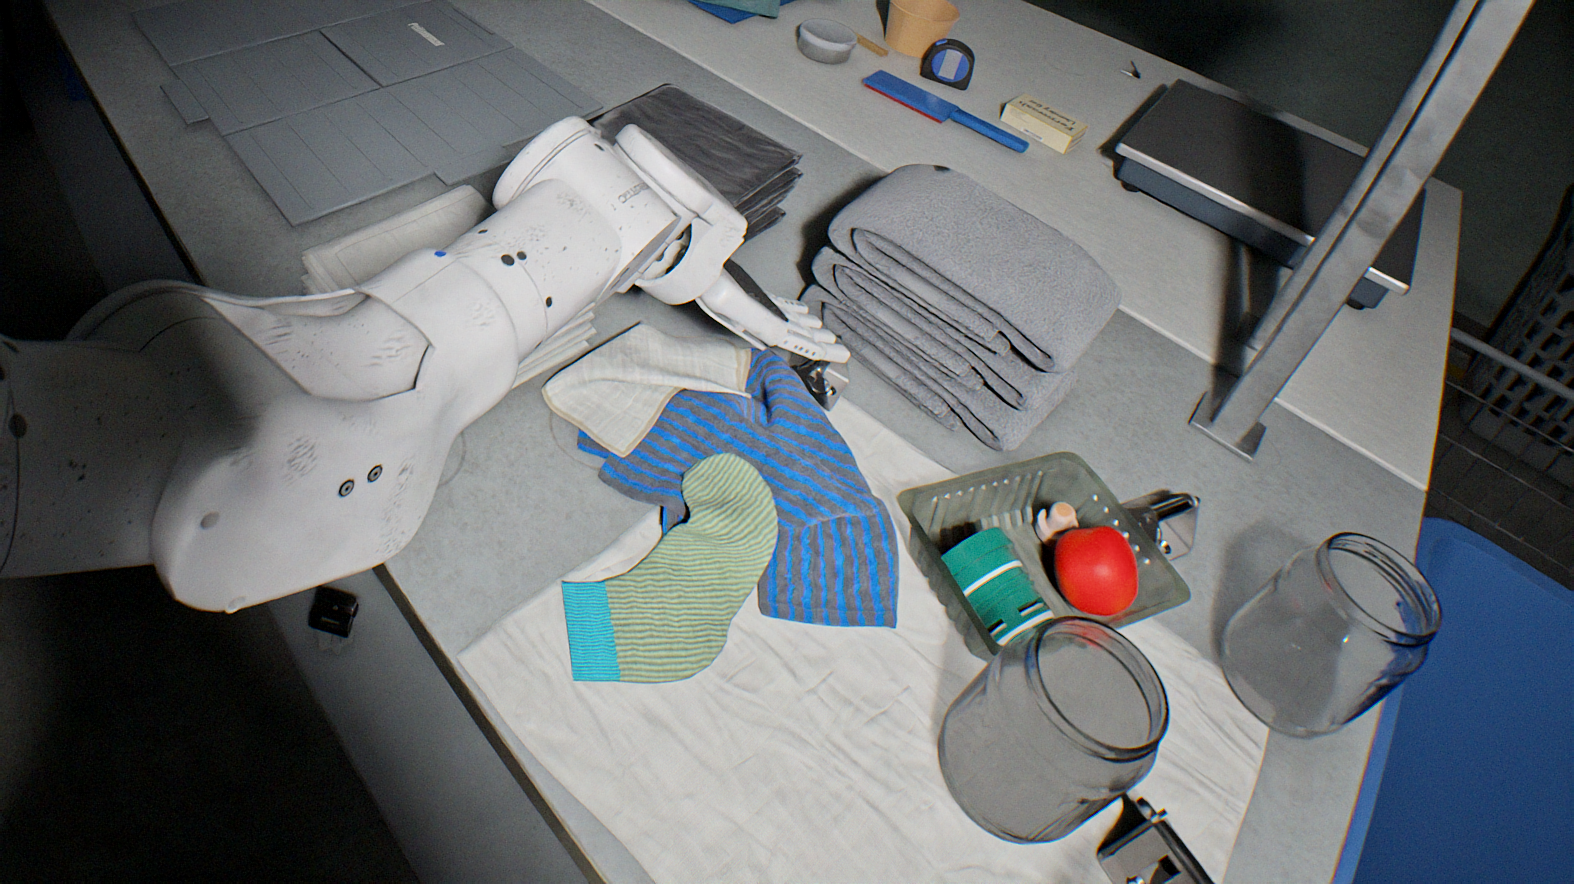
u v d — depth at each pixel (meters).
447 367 0.395
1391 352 0.743
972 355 0.674
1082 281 0.672
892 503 0.627
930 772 0.449
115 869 0.970
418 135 1.047
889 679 0.504
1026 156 1.078
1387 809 0.669
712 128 0.958
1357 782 0.403
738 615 0.549
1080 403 0.711
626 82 1.212
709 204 0.572
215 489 0.281
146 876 0.967
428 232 0.828
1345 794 0.399
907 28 1.310
